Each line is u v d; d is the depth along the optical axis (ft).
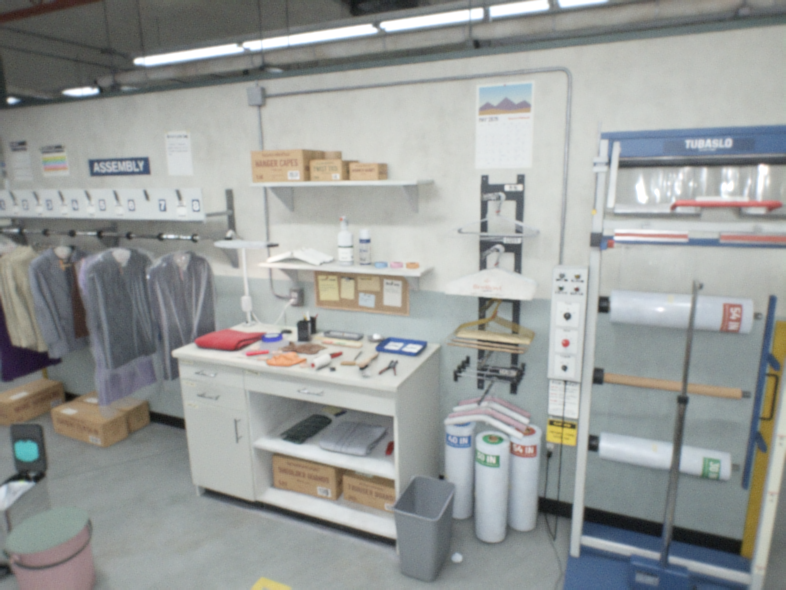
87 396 13.419
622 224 6.913
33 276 11.059
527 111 8.125
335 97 9.374
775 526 8.931
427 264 9.347
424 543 7.688
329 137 9.590
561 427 7.924
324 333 10.019
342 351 9.219
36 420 13.462
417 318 9.654
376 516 8.888
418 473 9.003
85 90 19.572
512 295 7.901
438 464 10.062
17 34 15.745
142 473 10.951
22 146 13.043
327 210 9.932
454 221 8.978
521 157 8.308
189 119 10.785
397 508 7.958
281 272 10.670
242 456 9.327
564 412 7.856
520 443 8.600
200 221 10.150
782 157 5.581
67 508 8.032
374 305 9.923
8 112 13.009
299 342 9.734
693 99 7.225
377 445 9.097
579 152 7.955
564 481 9.178
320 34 12.539
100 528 9.231
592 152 7.883
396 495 8.225
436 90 8.625
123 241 12.324
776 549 8.389
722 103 7.101
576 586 7.625
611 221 6.959
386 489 8.902
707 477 7.563
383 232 9.560
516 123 8.228
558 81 7.862
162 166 11.348
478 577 7.959
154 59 14.703
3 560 8.113
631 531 8.866
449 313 9.377
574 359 7.377
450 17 11.283
